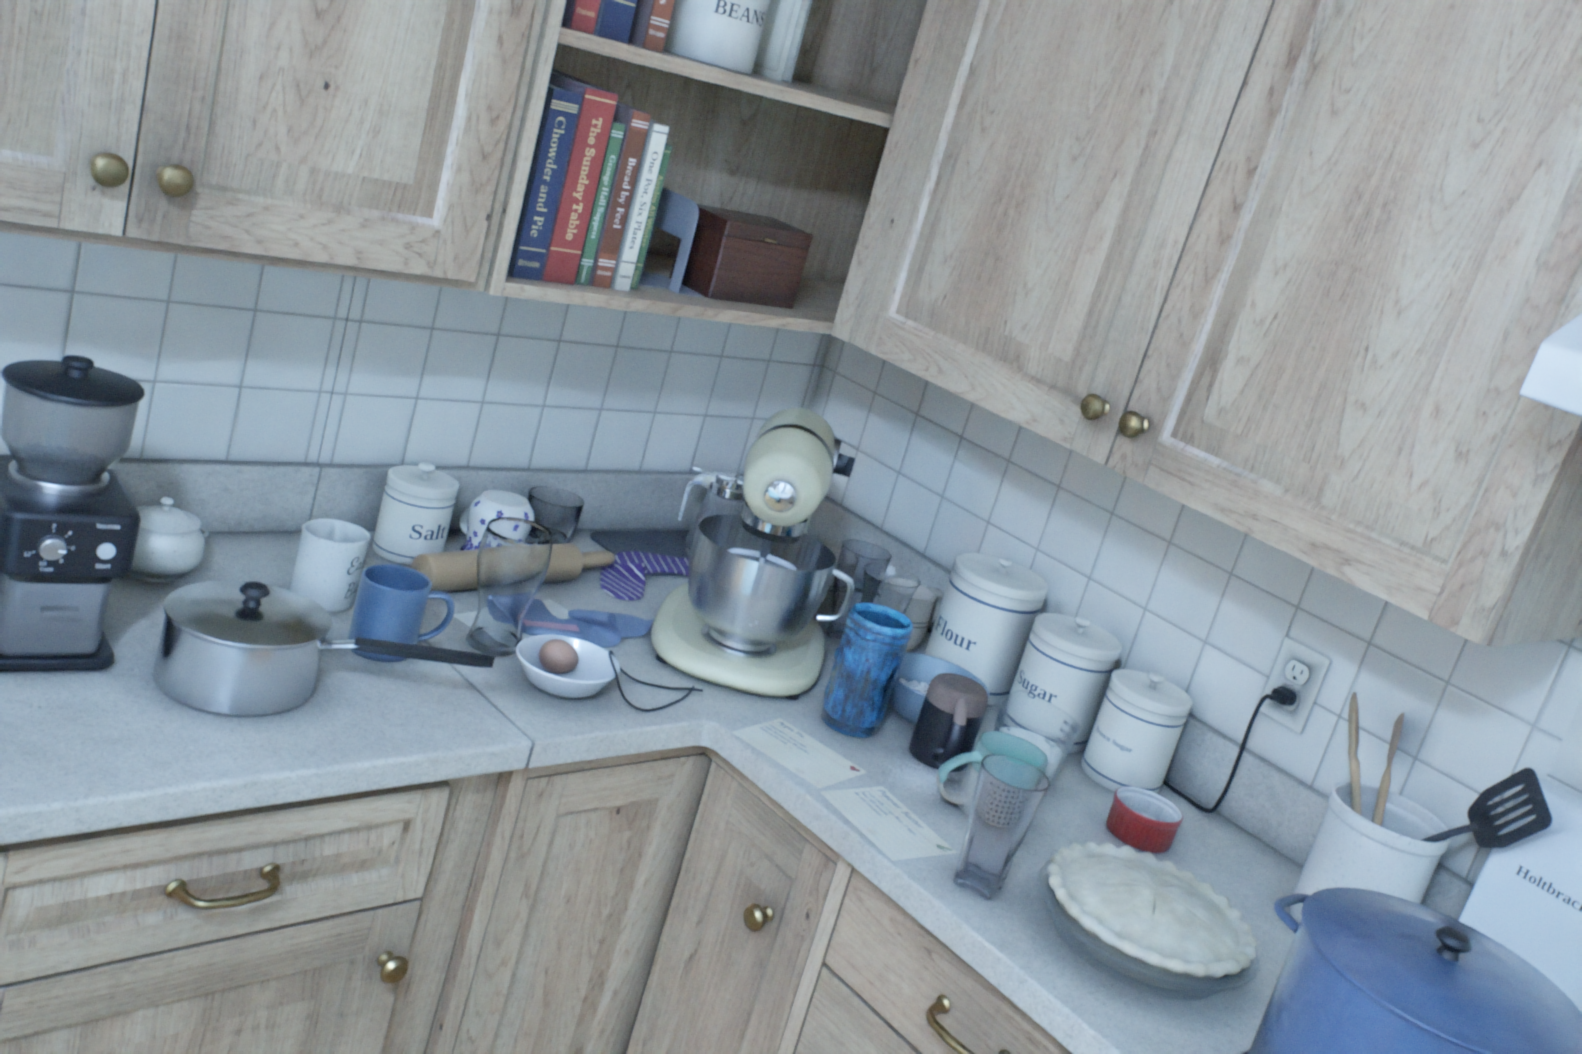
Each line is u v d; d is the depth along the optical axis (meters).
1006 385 2.105
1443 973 1.452
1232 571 2.225
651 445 2.642
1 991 1.588
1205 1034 1.673
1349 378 1.759
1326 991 1.447
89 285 1.975
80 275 1.964
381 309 2.229
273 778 1.650
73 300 1.970
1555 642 1.919
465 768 1.809
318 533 2.076
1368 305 1.745
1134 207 1.969
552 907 2.044
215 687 1.723
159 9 1.586
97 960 1.642
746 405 2.746
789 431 2.170
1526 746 1.942
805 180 2.615
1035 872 1.900
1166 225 1.929
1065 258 2.039
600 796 2.016
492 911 1.973
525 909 2.009
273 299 2.126
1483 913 1.895
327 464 2.270
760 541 2.293
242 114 1.676
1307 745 2.142
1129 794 2.102
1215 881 2.018
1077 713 2.249
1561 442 1.600
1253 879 2.056
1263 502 1.830
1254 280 1.844
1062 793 2.137
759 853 2.042
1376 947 1.467
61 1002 1.635
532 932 2.044
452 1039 2.010
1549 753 1.924
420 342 2.287
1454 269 1.679
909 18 2.626
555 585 2.338
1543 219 1.618
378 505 2.333
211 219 1.693
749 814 2.045
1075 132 2.032
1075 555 2.419
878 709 2.115
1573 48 1.604
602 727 1.943
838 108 2.198
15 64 1.529
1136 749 2.167
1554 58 1.616
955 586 2.345
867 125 2.657
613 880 2.096
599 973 2.157
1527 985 1.485
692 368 2.634
